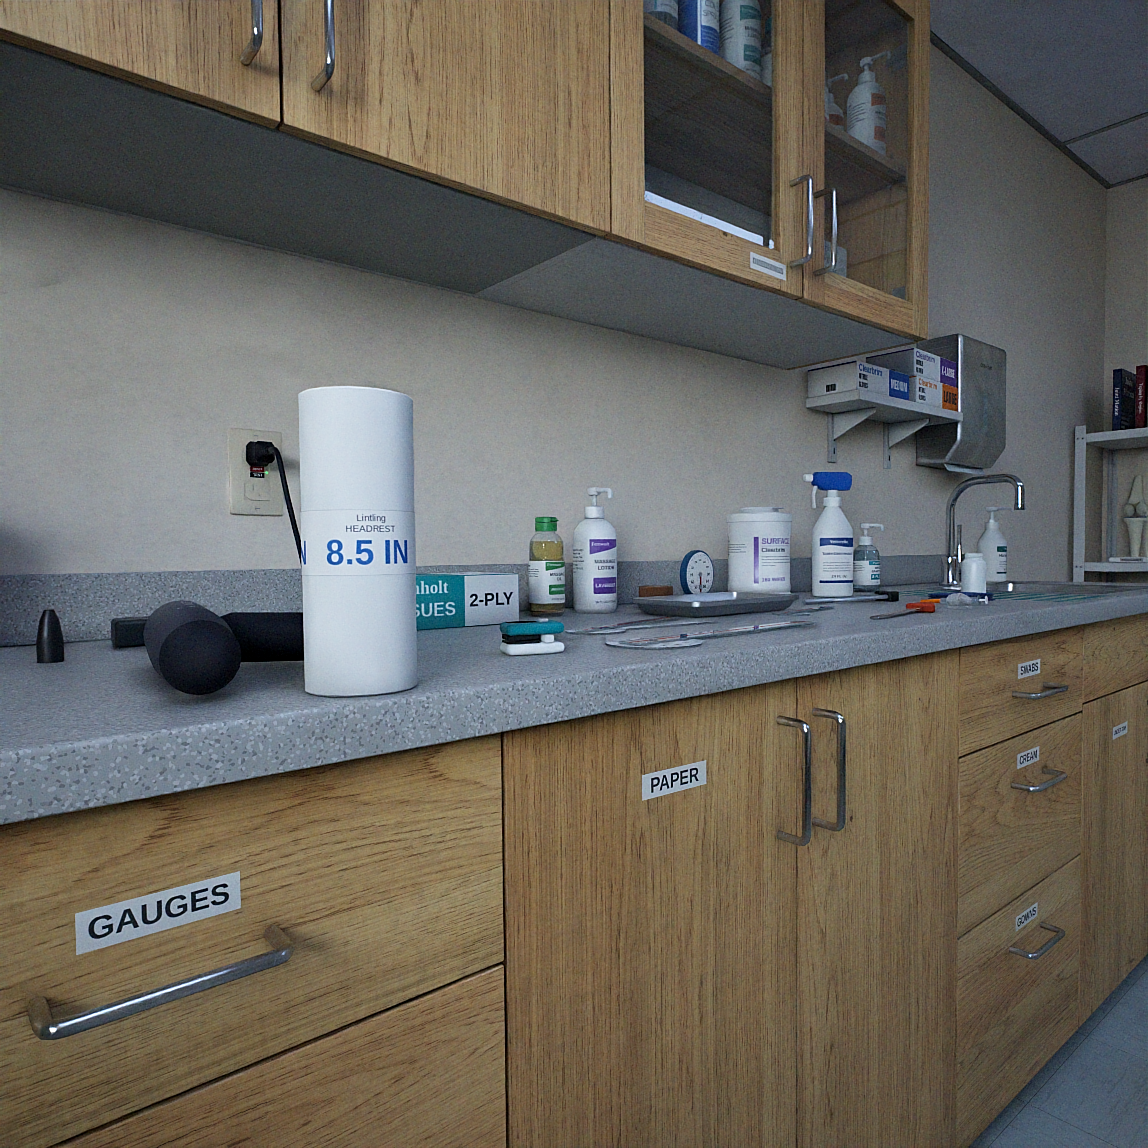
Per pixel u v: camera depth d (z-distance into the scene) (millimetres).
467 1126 627
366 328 1172
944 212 2301
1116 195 3134
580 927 699
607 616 1222
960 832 1170
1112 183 3121
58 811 429
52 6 643
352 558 555
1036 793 1350
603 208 1026
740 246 1204
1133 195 3091
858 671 981
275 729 502
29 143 793
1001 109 2529
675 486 1602
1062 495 2928
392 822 580
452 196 920
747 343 1590
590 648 825
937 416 1999
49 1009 435
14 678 660
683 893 784
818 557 1662
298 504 1112
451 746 610
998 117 2516
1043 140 2747
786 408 1834
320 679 563
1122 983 1845
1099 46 2262
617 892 726
